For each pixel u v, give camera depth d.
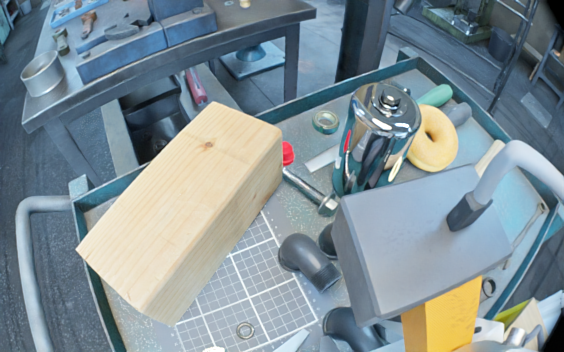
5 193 1.366
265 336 0.262
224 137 0.290
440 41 2.125
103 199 0.353
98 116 1.674
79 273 1.109
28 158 1.516
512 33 2.135
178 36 0.499
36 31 2.846
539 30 1.749
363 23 0.873
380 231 0.097
